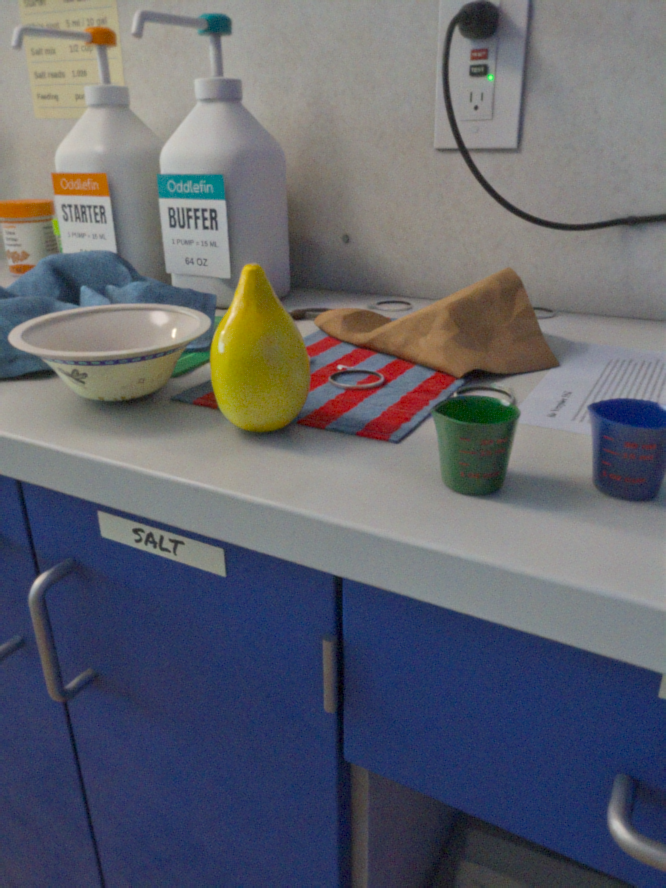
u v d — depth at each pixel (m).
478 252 0.735
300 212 0.819
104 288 0.632
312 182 0.798
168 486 0.376
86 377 0.443
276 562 0.388
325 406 0.463
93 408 0.472
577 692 0.323
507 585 0.295
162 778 0.527
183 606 0.442
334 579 0.373
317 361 0.558
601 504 0.339
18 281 0.640
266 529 0.352
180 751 0.502
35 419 0.454
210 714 0.469
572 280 0.699
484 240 0.727
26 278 0.640
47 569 0.503
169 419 0.451
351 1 0.708
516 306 0.556
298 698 0.419
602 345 0.596
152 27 0.828
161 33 0.825
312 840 0.463
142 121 0.800
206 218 0.707
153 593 0.452
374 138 0.746
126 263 0.675
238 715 0.454
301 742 0.433
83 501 0.454
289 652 0.409
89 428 0.439
